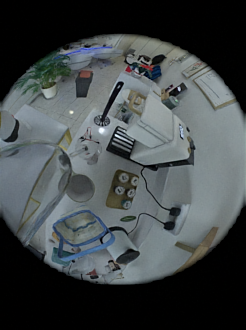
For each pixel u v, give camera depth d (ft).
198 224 0.572
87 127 1.343
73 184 1.133
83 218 1.085
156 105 0.667
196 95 1.174
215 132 0.775
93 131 1.373
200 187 0.827
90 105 4.509
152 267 0.512
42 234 2.225
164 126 0.644
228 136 0.543
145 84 3.314
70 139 1.749
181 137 0.740
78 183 1.164
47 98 3.371
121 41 3.142
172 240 0.717
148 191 1.454
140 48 5.881
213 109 0.781
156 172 1.742
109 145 1.366
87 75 2.950
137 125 0.681
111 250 0.739
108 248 0.801
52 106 3.572
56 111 3.670
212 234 0.225
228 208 0.315
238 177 0.327
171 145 0.717
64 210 1.008
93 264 0.424
